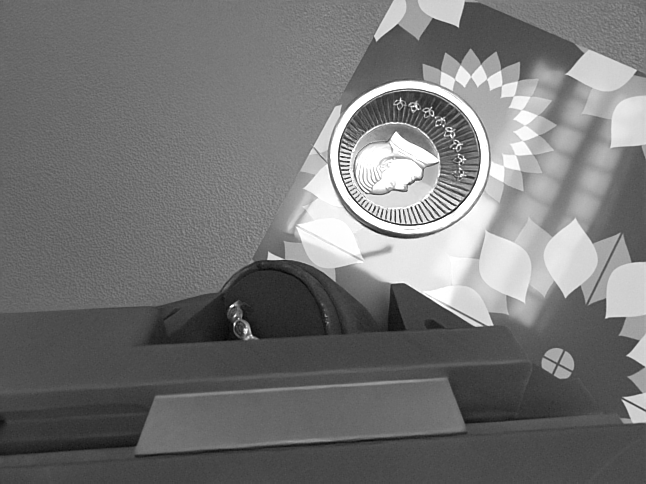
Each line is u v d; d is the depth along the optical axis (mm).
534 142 149
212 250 155
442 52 155
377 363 55
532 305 143
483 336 59
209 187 158
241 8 165
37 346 59
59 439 57
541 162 148
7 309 159
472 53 154
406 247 148
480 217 148
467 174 146
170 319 82
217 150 159
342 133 150
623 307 141
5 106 168
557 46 152
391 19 158
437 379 55
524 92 151
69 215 161
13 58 170
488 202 148
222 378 53
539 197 147
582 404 77
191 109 162
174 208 158
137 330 61
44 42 170
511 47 154
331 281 113
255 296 119
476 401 59
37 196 163
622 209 144
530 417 75
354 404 52
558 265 144
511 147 149
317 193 153
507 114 151
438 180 146
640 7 153
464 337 59
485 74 153
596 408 76
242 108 160
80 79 167
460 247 147
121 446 59
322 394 54
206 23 165
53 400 53
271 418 51
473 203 144
